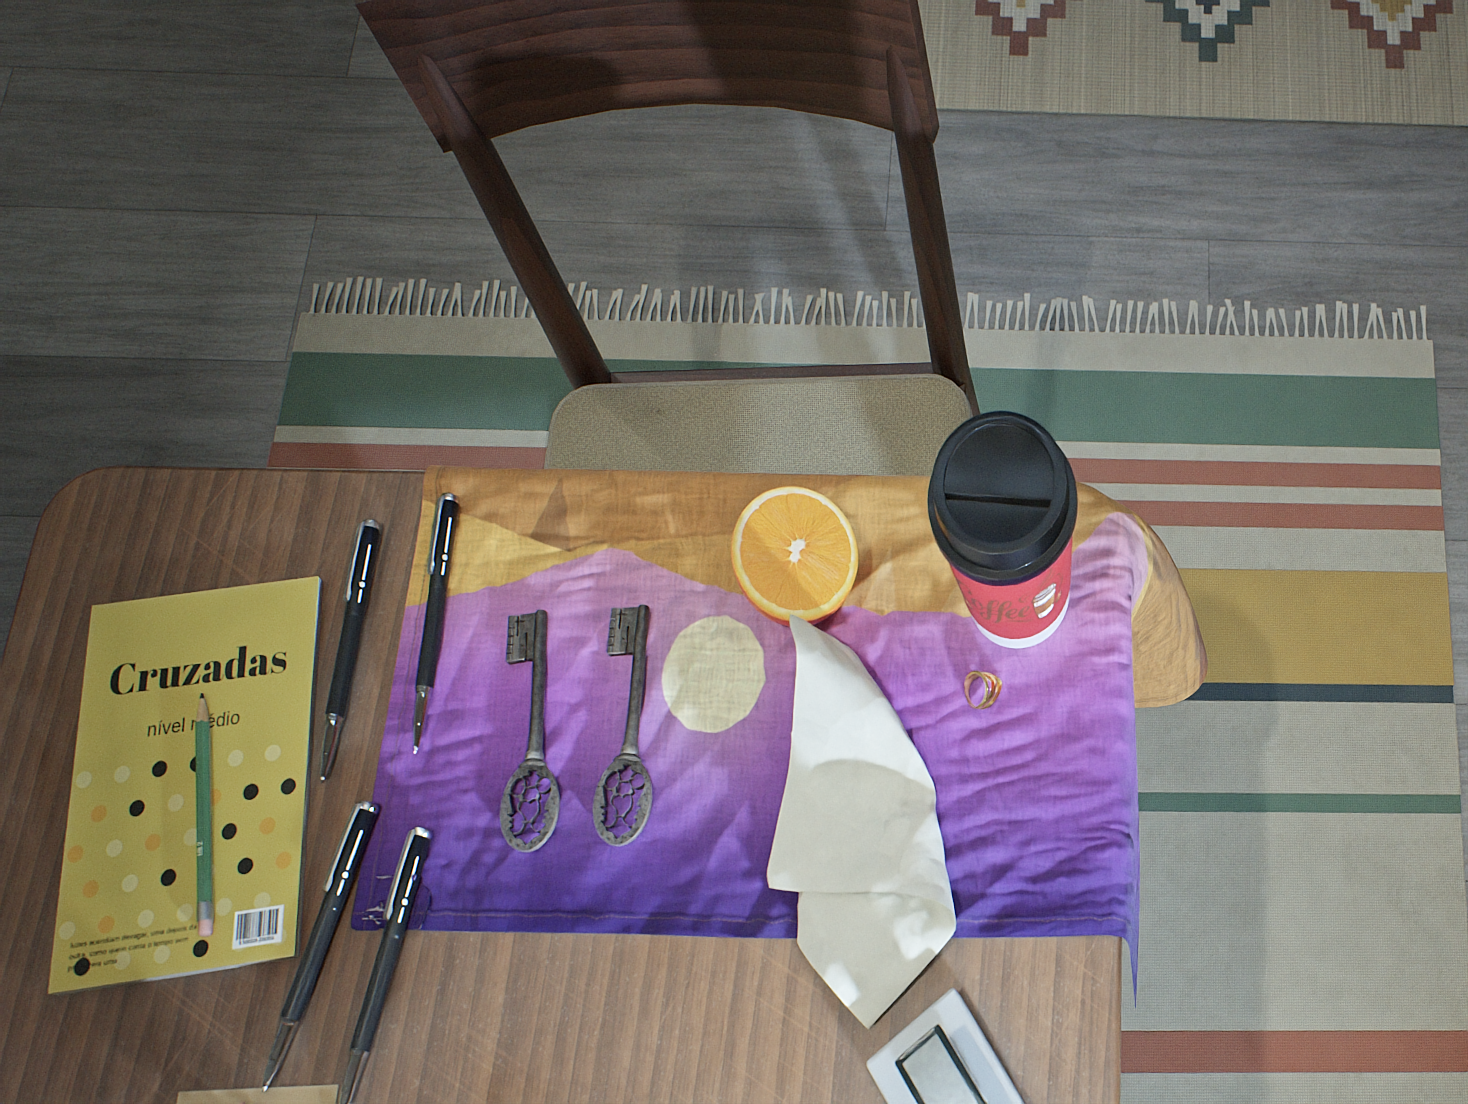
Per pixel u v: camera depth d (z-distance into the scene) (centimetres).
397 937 79.1
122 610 84.1
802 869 80.1
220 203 180.1
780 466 121.4
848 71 102.4
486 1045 78.4
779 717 84.7
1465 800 165.1
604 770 83.2
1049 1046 79.9
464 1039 78.4
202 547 86.2
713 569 87.3
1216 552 172.4
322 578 86.0
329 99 185.6
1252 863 161.1
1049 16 195.1
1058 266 183.8
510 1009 79.0
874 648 86.4
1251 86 193.4
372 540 86.0
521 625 85.1
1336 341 182.1
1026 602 80.5
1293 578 171.9
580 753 83.5
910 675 86.0
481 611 85.8
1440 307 184.9
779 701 85.0
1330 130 192.4
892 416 123.3
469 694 84.2
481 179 105.7
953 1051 72.2
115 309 174.9
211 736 82.1
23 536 165.5
